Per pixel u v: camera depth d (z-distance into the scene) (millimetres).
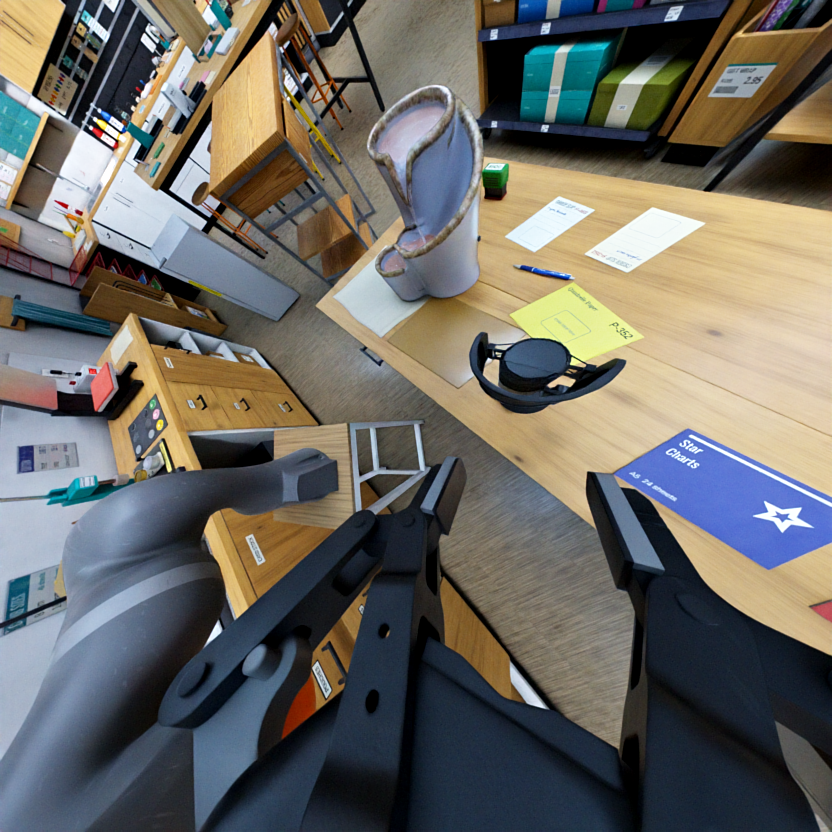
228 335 2595
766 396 303
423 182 304
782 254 318
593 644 960
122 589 251
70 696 183
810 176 923
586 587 999
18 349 1333
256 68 1013
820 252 304
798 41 712
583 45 969
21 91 2119
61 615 716
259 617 54
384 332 581
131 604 237
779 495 284
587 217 429
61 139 2391
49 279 1944
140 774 129
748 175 1000
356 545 69
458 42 1856
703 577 300
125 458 1107
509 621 1092
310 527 935
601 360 384
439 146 269
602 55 947
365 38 2431
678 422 333
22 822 139
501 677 892
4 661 612
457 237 341
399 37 2190
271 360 2190
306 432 761
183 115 1567
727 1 723
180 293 2974
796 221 317
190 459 872
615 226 408
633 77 958
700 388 330
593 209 426
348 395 1728
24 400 925
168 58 2156
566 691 971
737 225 342
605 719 911
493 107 1413
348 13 1596
